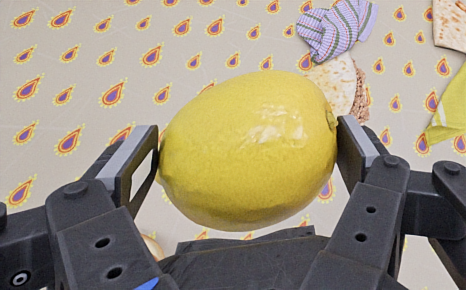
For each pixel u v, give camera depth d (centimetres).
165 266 6.7
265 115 11.6
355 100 48.2
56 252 6.7
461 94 51.3
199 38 51.6
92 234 6.7
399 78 52.3
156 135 12.9
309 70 50.9
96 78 45.6
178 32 51.7
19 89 43.3
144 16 52.6
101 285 5.6
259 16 55.7
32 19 49.5
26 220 8.2
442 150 46.3
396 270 8.7
